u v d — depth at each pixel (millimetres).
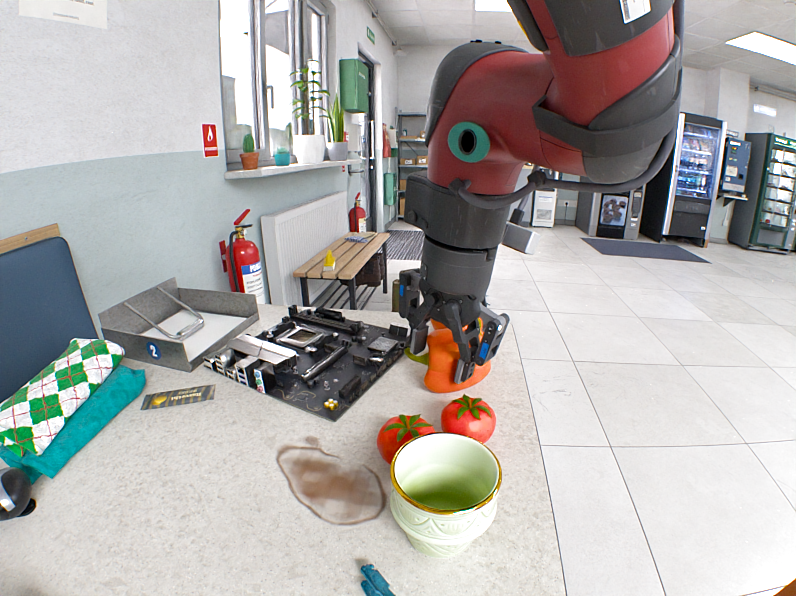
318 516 295
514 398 453
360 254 2184
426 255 367
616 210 4635
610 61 140
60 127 721
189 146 1250
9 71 538
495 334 367
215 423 403
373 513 301
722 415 1397
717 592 704
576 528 992
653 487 1098
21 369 632
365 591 228
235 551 257
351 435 395
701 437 1290
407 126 5454
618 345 2050
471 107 263
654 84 147
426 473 299
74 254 828
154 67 998
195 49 1170
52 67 649
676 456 1215
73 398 354
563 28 131
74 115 754
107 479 306
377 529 286
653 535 925
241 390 466
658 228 4683
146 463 335
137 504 286
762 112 4303
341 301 2698
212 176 1416
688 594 725
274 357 490
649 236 4958
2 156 580
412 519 234
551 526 281
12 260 614
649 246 4442
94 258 898
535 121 218
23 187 651
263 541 269
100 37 763
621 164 203
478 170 296
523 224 5329
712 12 2449
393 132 4674
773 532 819
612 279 3175
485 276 364
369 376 496
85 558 223
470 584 238
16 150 613
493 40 4570
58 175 745
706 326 2252
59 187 754
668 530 930
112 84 853
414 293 453
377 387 479
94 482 300
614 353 1967
